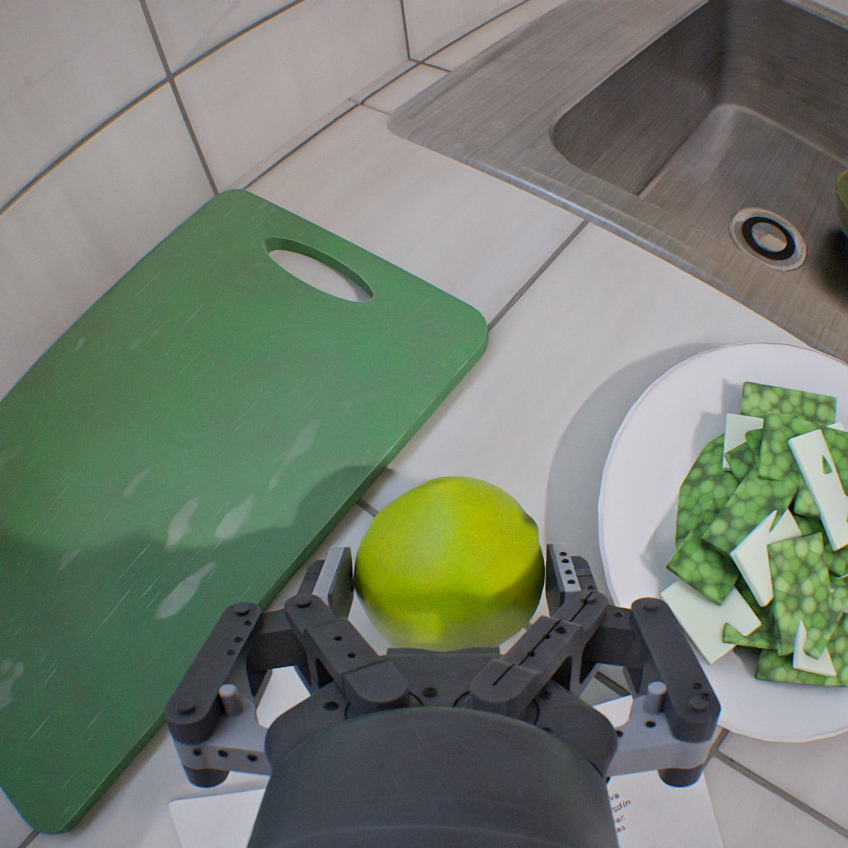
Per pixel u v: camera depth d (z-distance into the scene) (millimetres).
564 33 484
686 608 240
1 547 286
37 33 238
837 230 591
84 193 326
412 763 98
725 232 595
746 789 214
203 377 325
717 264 343
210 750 143
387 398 308
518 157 399
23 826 223
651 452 278
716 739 227
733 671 230
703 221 604
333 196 399
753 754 221
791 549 229
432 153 412
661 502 271
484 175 396
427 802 89
